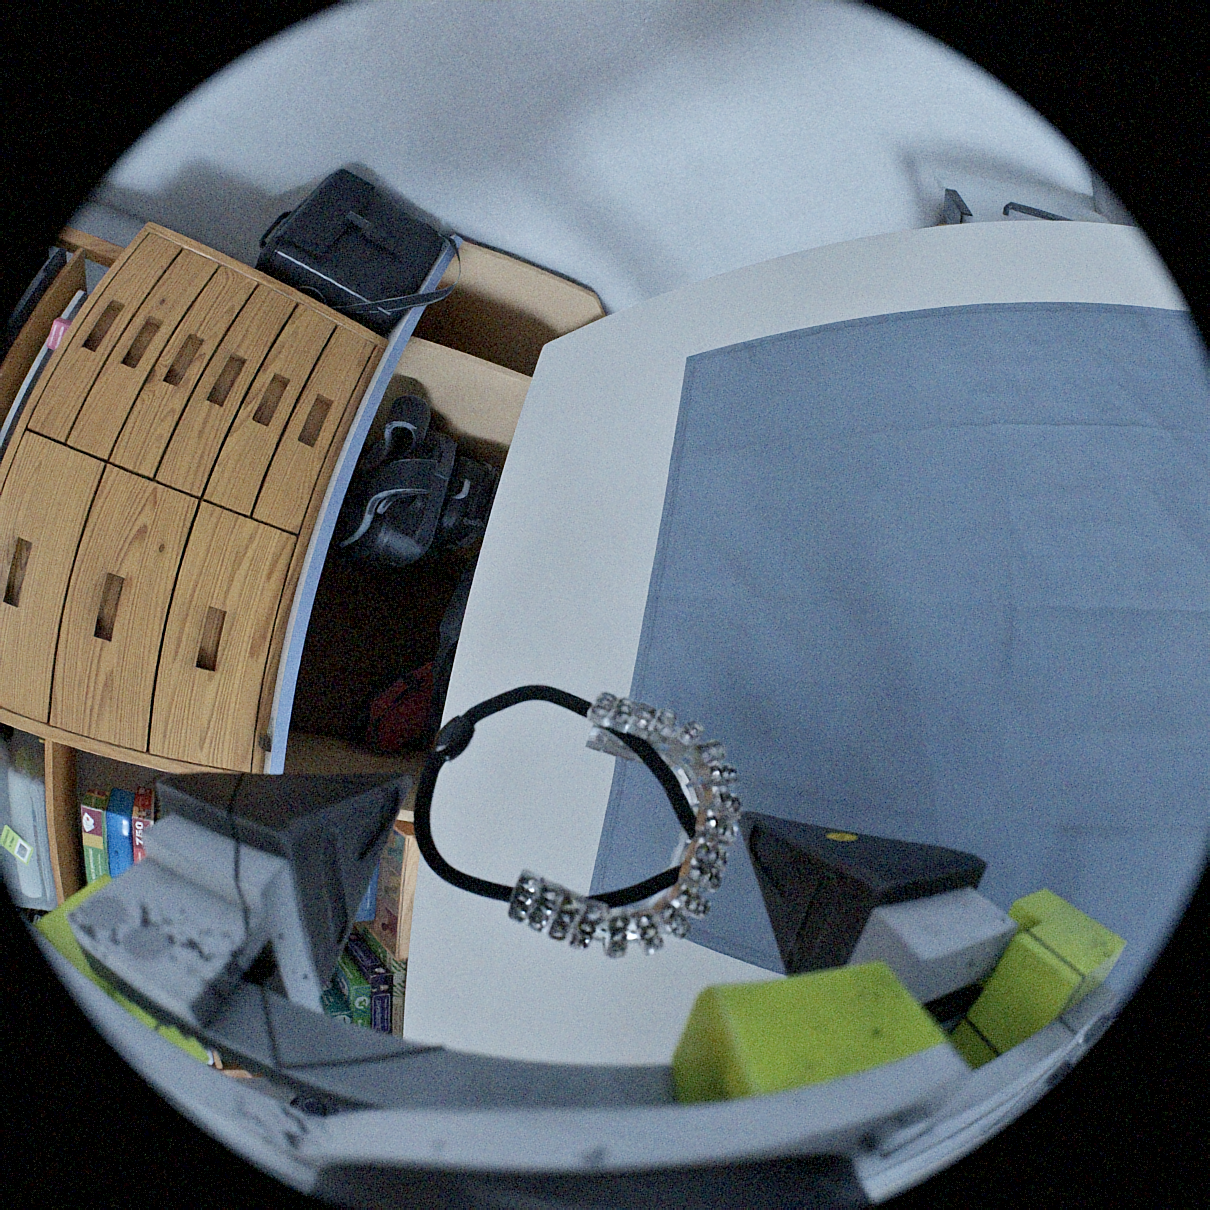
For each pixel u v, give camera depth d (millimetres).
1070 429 130
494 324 1092
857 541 194
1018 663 136
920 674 163
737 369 262
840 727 179
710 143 555
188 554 516
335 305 681
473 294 984
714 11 278
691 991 179
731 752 207
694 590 244
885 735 166
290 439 632
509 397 921
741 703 211
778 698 201
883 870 59
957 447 169
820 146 496
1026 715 129
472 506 1032
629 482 295
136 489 442
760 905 176
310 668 1103
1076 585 124
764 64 363
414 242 721
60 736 334
